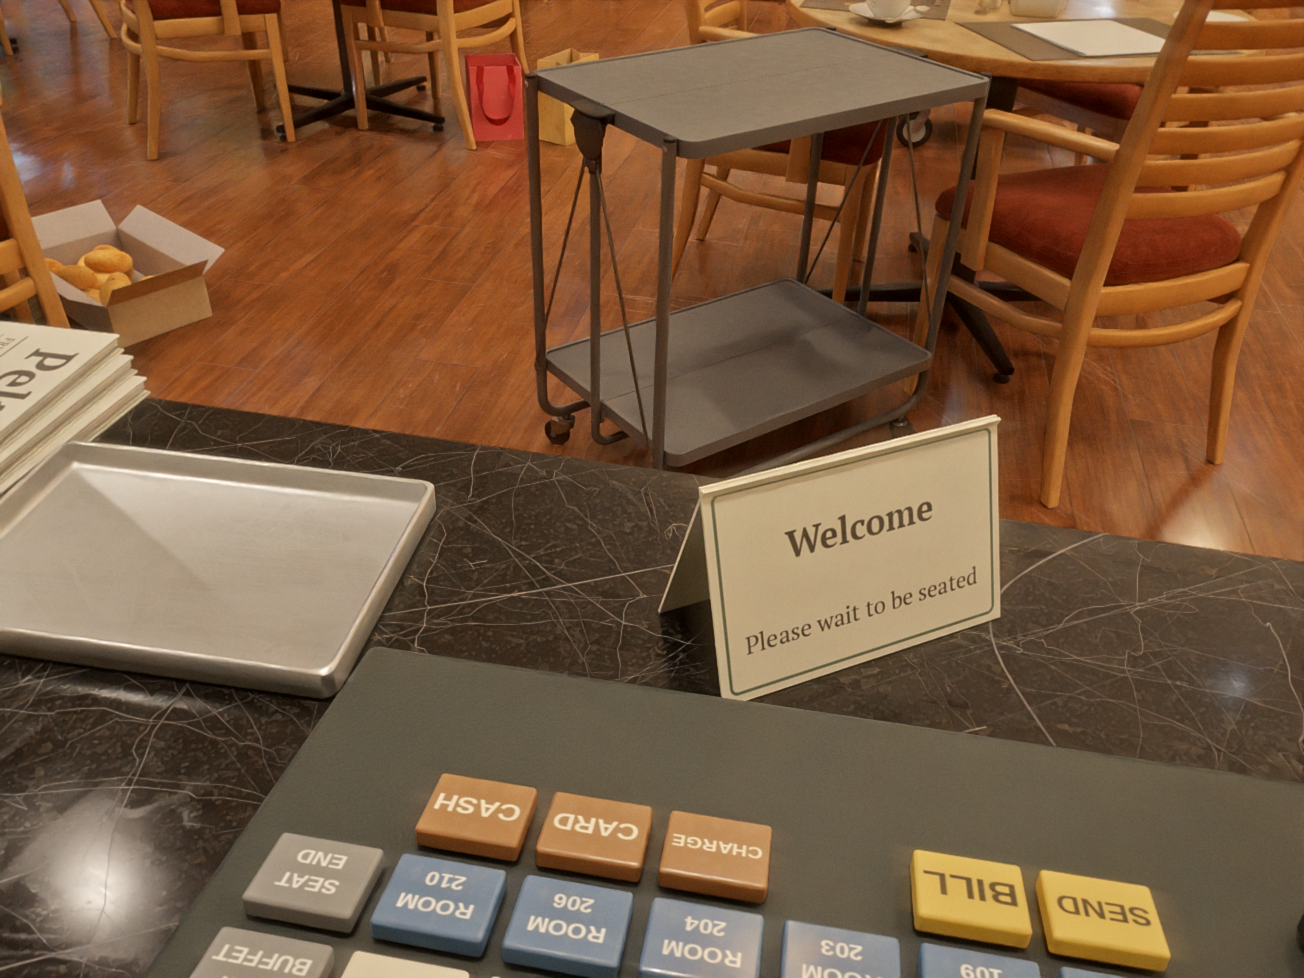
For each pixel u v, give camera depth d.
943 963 0.233
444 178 3.383
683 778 0.292
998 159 1.914
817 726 0.315
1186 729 0.365
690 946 0.234
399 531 0.437
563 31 5.011
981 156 1.935
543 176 3.421
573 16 5.269
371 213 3.131
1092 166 2.185
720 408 1.887
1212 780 0.303
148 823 0.324
